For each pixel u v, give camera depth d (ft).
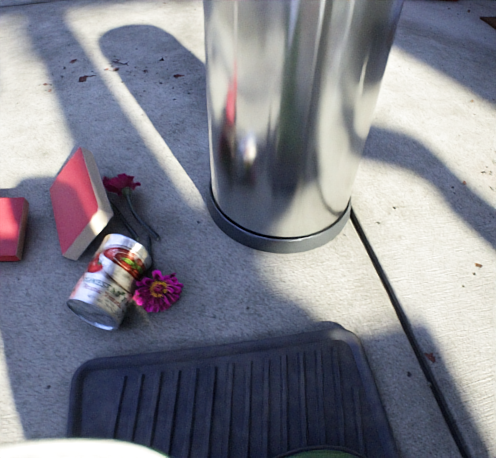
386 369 1.656
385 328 1.792
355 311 1.852
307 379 1.607
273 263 2.029
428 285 1.960
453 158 2.700
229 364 1.629
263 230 1.996
